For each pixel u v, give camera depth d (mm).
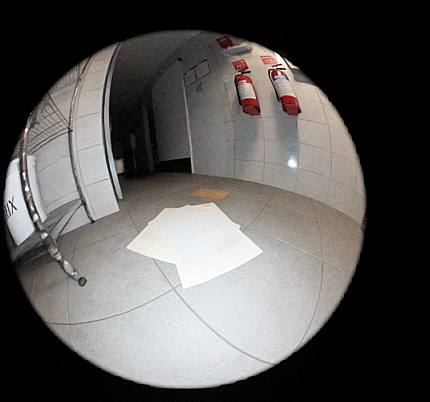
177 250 271
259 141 649
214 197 573
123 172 4903
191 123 1133
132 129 3274
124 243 310
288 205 406
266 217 352
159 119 1562
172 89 978
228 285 168
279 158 575
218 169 1130
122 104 2077
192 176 1284
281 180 628
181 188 824
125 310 125
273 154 603
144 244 303
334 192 233
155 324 108
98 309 109
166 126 1489
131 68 651
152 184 1114
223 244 270
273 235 262
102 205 493
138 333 86
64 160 278
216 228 335
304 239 201
